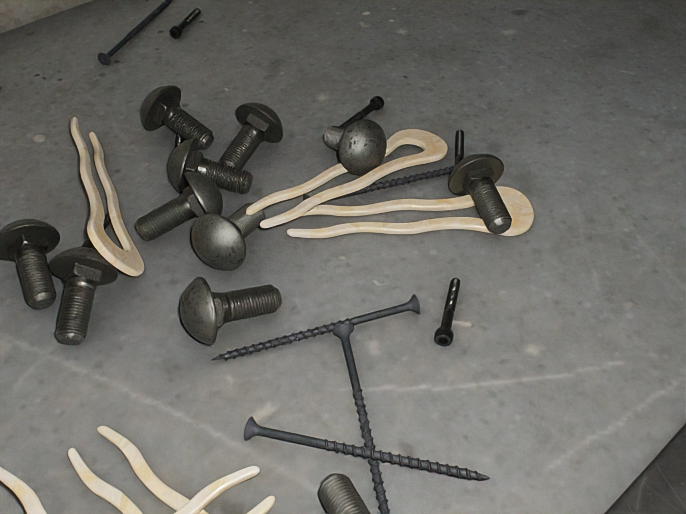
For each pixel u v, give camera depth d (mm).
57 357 320
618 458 284
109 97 460
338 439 291
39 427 296
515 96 456
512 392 305
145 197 393
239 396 305
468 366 315
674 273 351
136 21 527
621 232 371
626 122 436
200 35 512
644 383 308
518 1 542
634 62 482
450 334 316
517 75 472
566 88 461
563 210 383
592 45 497
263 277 352
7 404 304
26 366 317
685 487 267
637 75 471
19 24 522
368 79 471
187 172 363
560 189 394
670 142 422
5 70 483
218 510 271
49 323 333
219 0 547
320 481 278
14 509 272
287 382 310
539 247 364
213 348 323
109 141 428
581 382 308
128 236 362
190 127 413
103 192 396
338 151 385
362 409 294
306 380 310
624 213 381
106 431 290
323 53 494
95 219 339
